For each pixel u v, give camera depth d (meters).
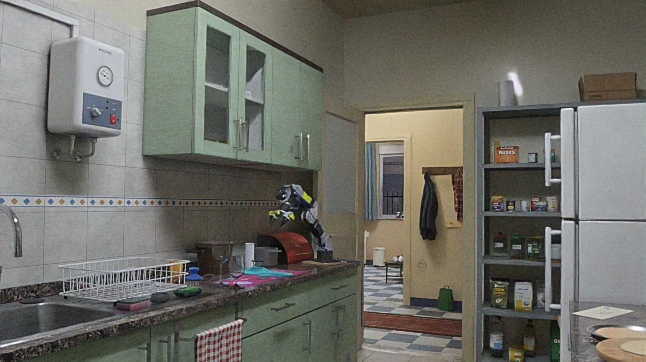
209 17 2.358
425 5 4.268
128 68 2.316
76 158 2.056
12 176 1.811
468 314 4.061
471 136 4.105
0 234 1.768
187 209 2.683
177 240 2.611
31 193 1.880
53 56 1.920
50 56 1.932
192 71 2.284
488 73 4.079
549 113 3.821
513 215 3.587
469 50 4.148
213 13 2.380
